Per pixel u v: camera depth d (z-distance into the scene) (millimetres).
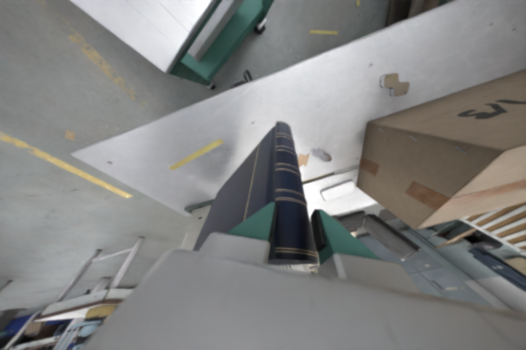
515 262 1681
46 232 1420
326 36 683
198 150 285
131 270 2556
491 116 198
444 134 198
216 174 340
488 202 265
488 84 265
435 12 191
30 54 583
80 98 709
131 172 299
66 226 1401
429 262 2381
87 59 617
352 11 636
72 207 1230
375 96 262
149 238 1824
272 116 259
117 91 711
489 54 240
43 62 604
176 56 195
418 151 233
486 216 816
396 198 331
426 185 248
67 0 507
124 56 628
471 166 181
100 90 698
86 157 261
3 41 549
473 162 178
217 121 251
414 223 318
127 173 299
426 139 214
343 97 254
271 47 681
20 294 2566
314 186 437
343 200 530
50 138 817
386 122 271
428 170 233
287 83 225
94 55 612
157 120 235
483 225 852
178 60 212
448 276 2192
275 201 87
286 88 230
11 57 581
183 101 787
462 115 219
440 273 2243
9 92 654
